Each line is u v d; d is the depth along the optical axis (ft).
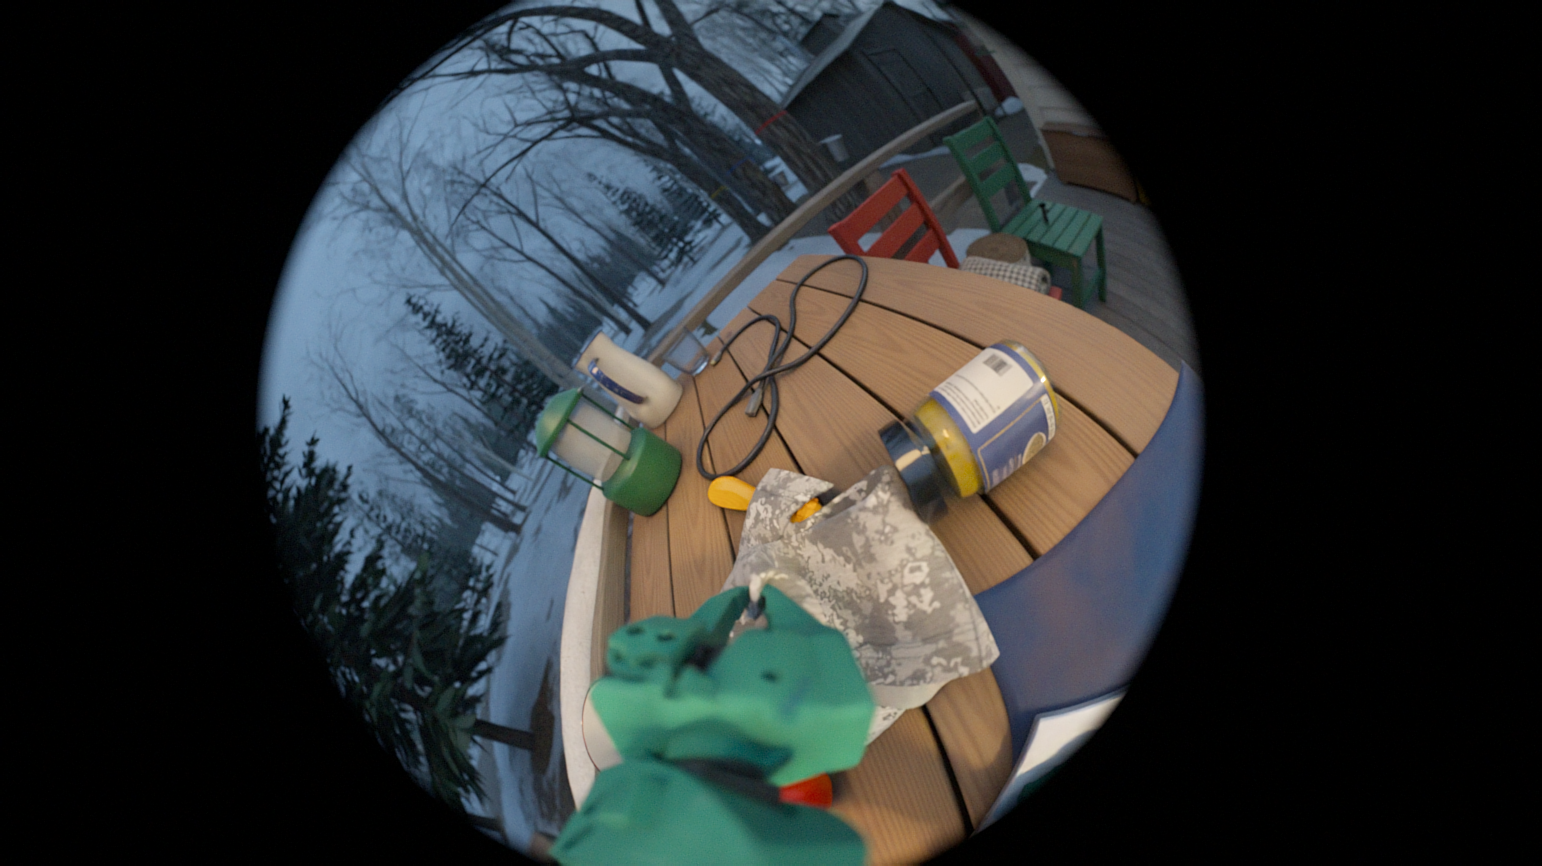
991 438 0.307
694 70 4.730
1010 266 1.461
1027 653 0.173
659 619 0.238
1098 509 0.180
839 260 1.405
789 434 0.951
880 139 9.754
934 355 0.661
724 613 0.319
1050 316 0.381
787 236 2.422
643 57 4.348
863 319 0.981
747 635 0.197
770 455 0.962
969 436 0.328
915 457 0.380
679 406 1.871
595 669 0.724
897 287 0.921
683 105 9.047
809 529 0.577
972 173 1.640
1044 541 0.260
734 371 1.550
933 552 0.343
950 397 0.370
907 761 0.179
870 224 2.039
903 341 0.776
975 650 0.205
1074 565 0.184
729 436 1.218
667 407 1.876
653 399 1.813
